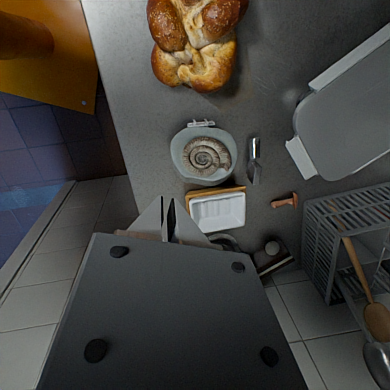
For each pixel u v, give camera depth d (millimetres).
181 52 333
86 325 74
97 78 1161
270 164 502
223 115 439
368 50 344
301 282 680
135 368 68
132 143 446
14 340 625
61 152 1333
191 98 418
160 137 446
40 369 560
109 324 76
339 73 354
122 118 421
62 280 785
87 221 1059
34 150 1311
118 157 1386
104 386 63
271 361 80
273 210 565
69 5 1010
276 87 424
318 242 540
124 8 345
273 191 538
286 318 597
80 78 1150
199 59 344
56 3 1002
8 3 985
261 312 98
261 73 410
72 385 61
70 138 1301
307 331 566
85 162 1378
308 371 498
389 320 478
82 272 90
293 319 594
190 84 375
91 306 80
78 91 1177
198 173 385
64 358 65
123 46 368
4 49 742
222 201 509
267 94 429
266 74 412
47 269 833
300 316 598
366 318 481
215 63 347
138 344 74
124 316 80
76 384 61
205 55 345
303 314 601
